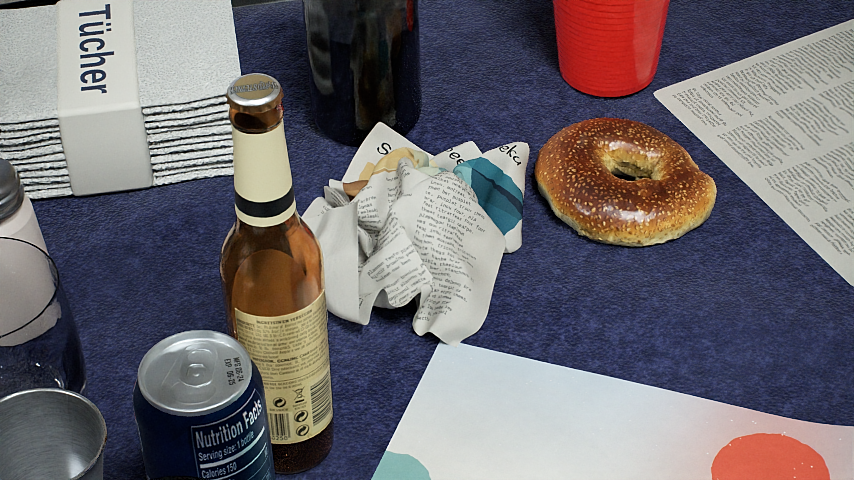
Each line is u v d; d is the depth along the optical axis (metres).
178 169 1.106
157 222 1.082
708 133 1.136
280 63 1.201
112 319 1.026
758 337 0.999
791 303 1.019
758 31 1.216
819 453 0.936
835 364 0.985
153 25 1.123
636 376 0.983
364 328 1.016
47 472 0.910
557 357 0.996
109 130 1.071
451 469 0.937
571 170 1.065
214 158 1.103
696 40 1.208
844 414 0.959
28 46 1.109
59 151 1.079
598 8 1.107
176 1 1.141
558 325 1.012
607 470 0.933
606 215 1.048
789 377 0.980
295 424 0.907
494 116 1.151
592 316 1.015
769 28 1.218
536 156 1.124
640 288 1.031
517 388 0.978
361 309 1.002
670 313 1.014
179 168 1.106
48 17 1.132
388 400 0.975
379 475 0.935
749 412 0.961
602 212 1.049
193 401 0.810
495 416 0.963
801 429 0.950
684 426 0.954
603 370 0.987
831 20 1.224
